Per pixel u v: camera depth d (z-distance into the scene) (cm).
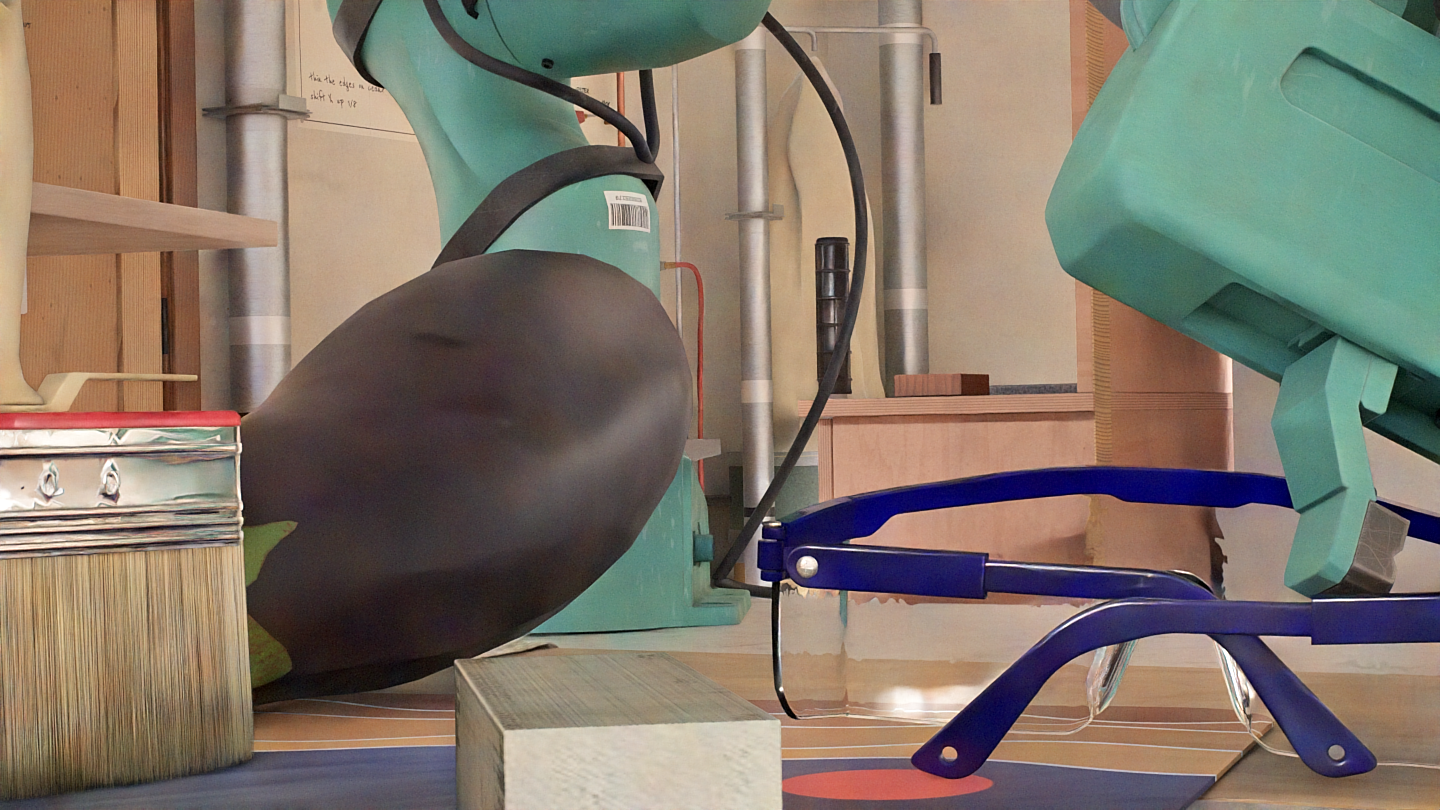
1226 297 52.0
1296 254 49.8
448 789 50.4
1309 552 49.8
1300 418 50.8
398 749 57.0
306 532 61.9
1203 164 49.8
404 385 67.2
